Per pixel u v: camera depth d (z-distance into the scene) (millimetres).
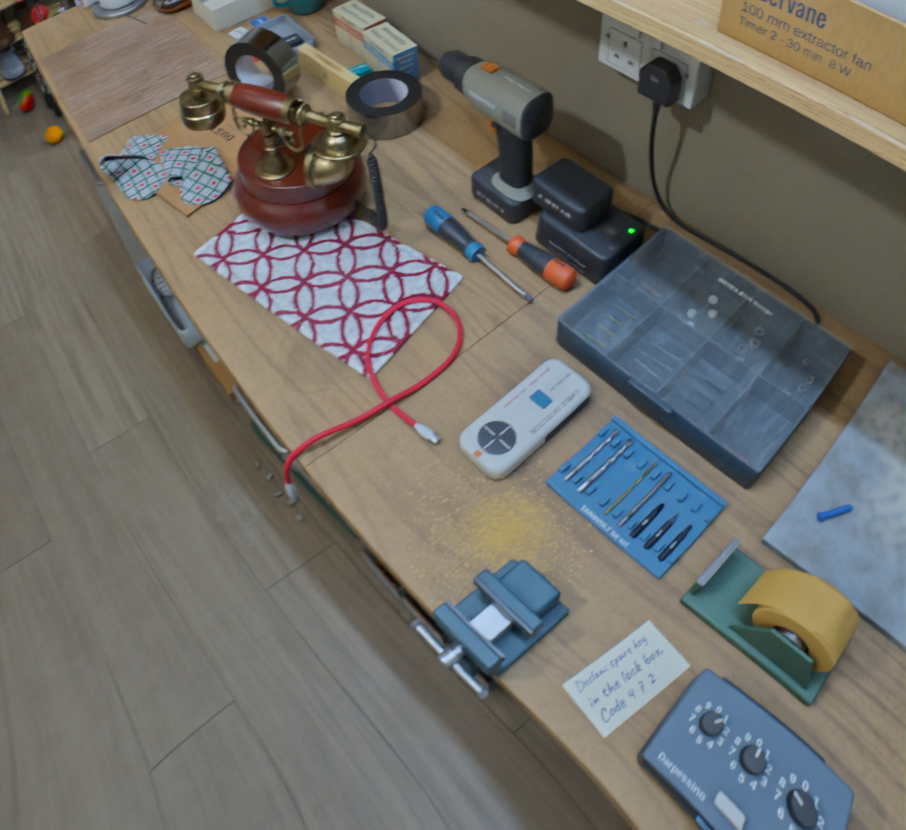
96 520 1420
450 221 982
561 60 1065
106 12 1510
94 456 1554
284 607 1300
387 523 684
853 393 771
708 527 663
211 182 1077
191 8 1523
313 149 875
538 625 544
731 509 677
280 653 1218
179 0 1493
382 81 1212
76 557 1341
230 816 992
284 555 1396
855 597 571
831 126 513
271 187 940
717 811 428
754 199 894
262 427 864
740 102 846
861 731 493
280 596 1319
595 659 564
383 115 1133
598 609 604
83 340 1832
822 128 769
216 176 1082
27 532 1373
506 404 767
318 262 959
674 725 474
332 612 1297
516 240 957
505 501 702
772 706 513
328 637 1252
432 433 757
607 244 911
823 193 804
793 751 452
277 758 1057
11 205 2252
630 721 515
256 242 988
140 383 1735
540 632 579
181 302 915
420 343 863
